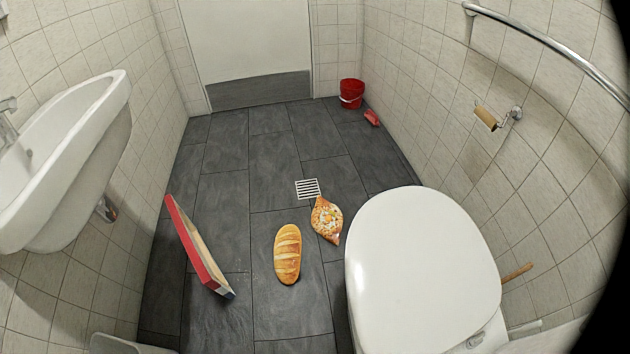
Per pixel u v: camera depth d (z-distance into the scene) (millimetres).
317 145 1357
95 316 459
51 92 499
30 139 344
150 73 1224
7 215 138
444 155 790
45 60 462
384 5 1024
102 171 332
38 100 445
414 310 283
